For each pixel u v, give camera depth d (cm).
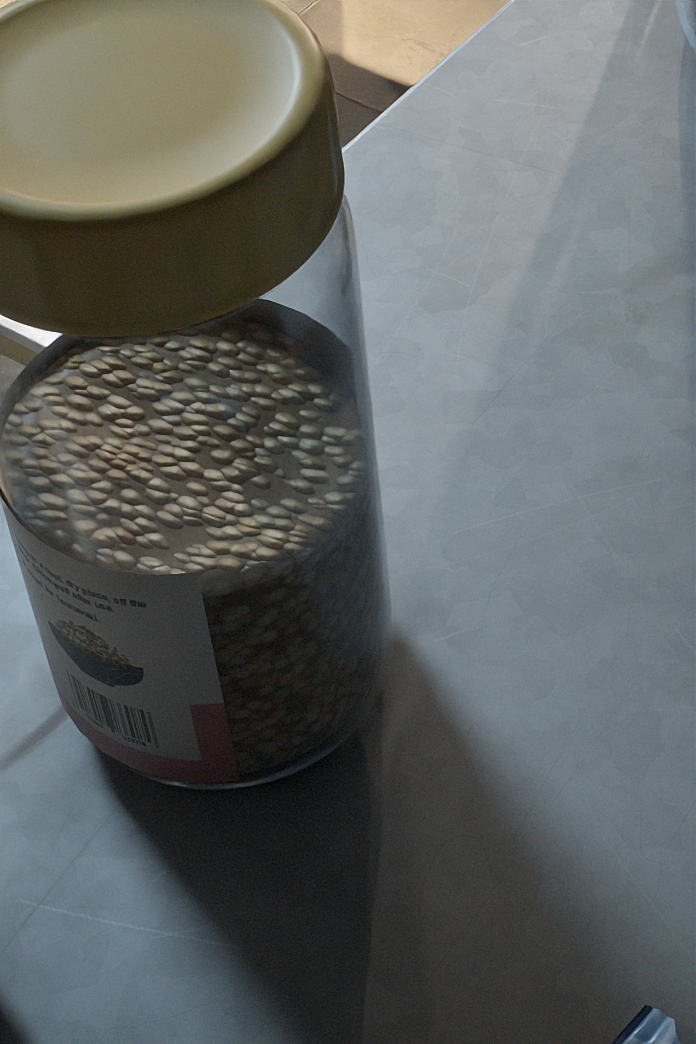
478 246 48.3
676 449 44.1
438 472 43.8
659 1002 35.7
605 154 50.3
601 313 46.8
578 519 42.9
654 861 37.5
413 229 48.8
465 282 47.6
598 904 37.0
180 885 37.5
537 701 39.9
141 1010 35.8
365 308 47.1
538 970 36.1
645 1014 34.1
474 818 38.3
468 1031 35.4
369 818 38.3
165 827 38.3
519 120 51.3
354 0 318.2
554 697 40.0
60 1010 35.8
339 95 303.4
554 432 44.5
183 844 38.1
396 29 313.0
